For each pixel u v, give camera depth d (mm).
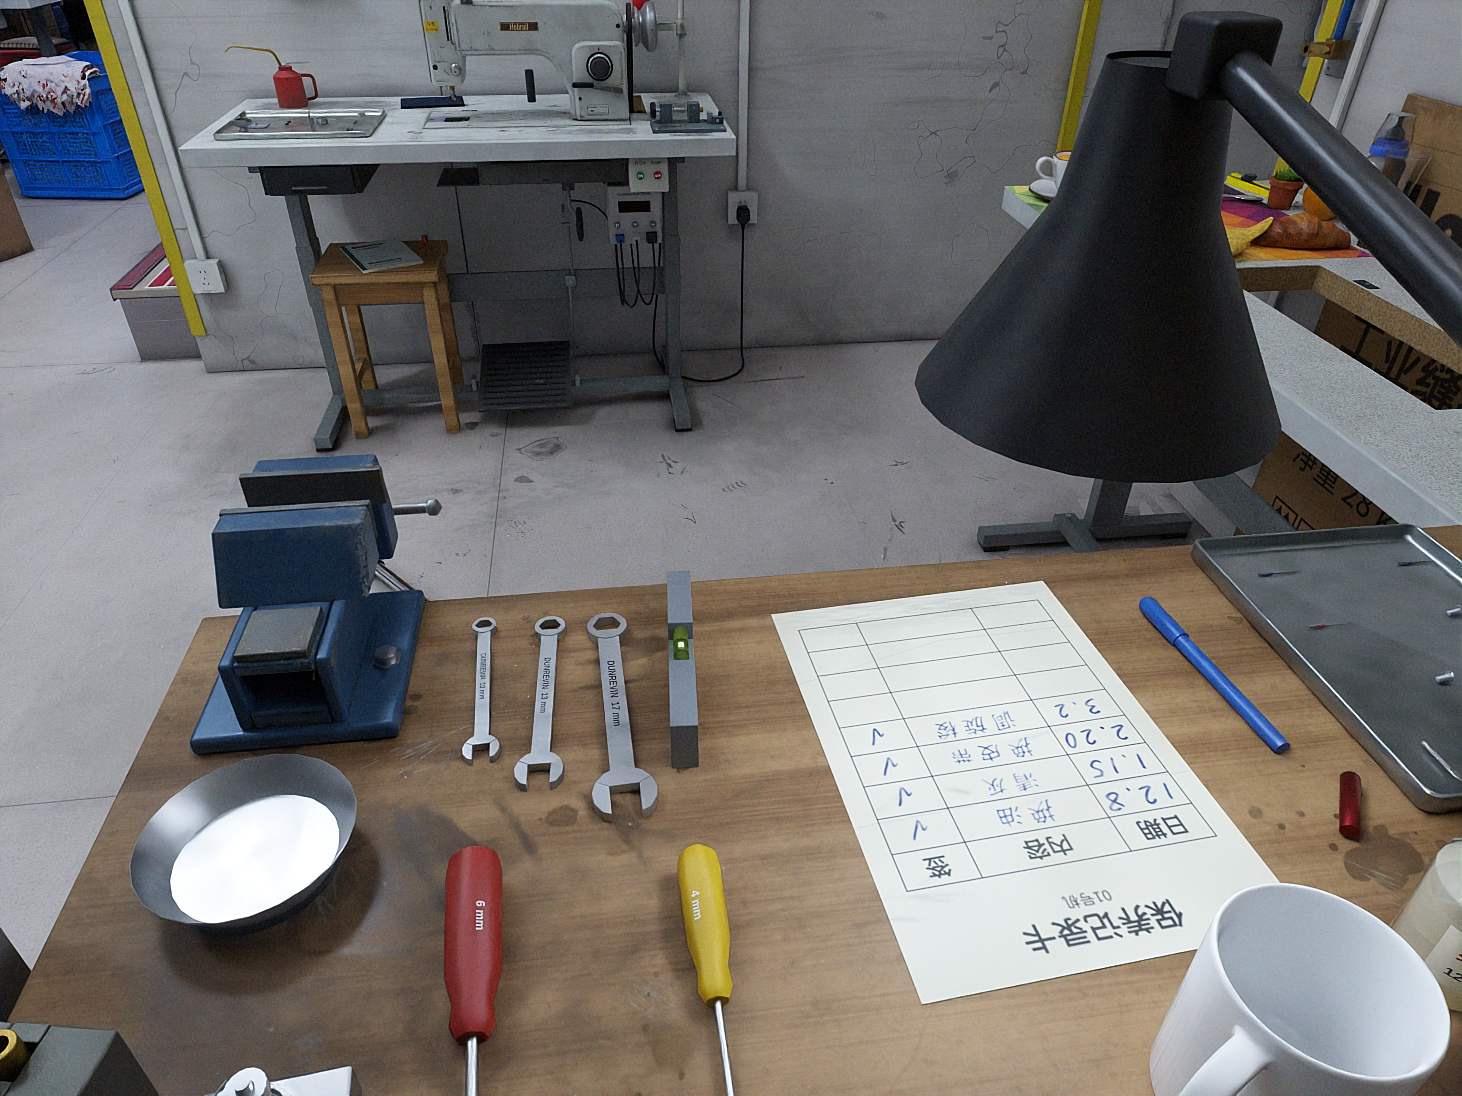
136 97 2493
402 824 538
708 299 3008
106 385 2849
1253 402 370
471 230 2794
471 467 2482
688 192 2816
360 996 457
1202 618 696
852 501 2367
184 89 2497
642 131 2244
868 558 2171
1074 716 613
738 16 2575
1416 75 1630
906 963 473
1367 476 1023
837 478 2456
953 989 462
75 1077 365
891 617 692
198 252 2713
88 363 2973
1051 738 597
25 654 1879
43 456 2505
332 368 2667
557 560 2152
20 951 1367
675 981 465
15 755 1666
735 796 558
